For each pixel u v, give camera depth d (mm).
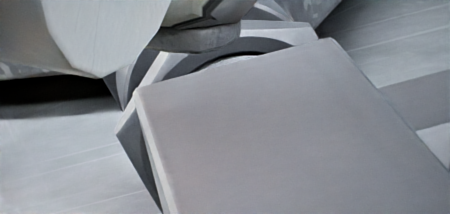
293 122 140
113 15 74
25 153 237
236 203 124
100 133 238
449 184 119
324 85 148
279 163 131
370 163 126
